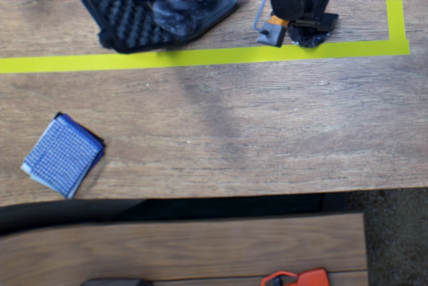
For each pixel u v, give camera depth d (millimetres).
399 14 952
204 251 878
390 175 872
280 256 874
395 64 925
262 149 888
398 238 1634
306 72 924
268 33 784
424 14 951
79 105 914
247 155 885
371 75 920
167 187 872
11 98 919
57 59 938
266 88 917
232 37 945
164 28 871
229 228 889
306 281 844
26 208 1420
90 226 894
